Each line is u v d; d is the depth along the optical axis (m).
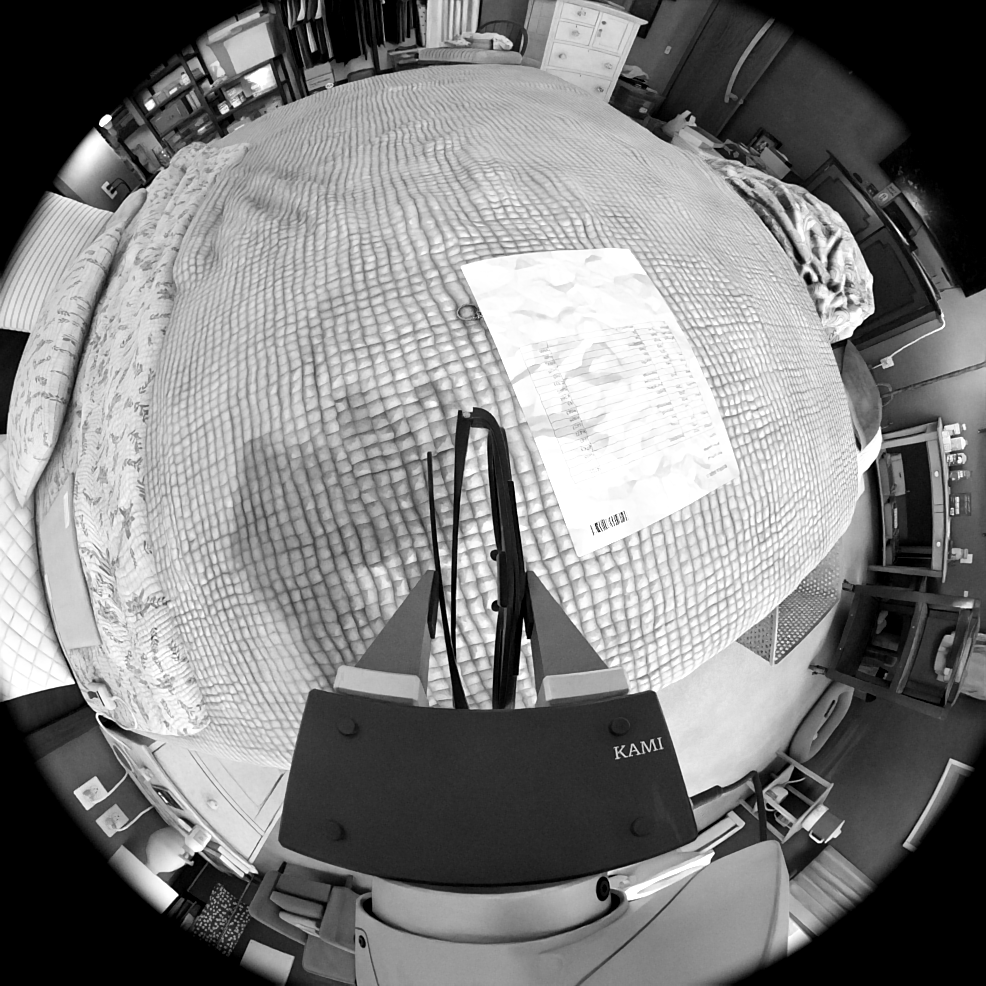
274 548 0.240
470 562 0.258
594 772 0.059
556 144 0.316
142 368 0.198
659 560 0.275
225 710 0.210
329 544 0.245
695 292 0.307
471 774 0.059
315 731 0.062
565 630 0.123
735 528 0.288
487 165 0.279
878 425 0.381
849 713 0.944
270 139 0.259
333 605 0.242
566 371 0.277
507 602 0.141
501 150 0.297
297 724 0.226
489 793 0.054
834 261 0.301
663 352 0.289
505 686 0.133
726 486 0.289
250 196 0.238
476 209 0.281
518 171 0.295
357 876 0.663
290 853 0.619
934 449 0.519
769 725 0.994
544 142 0.313
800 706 1.032
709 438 0.290
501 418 0.269
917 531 0.813
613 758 0.063
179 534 0.214
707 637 0.277
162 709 0.154
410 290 0.267
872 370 0.973
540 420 0.271
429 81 0.304
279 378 0.246
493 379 0.271
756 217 0.353
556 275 0.282
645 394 0.283
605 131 0.341
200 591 0.216
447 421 0.263
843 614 1.106
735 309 0.314
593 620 0.268
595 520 0.270
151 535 0.213
